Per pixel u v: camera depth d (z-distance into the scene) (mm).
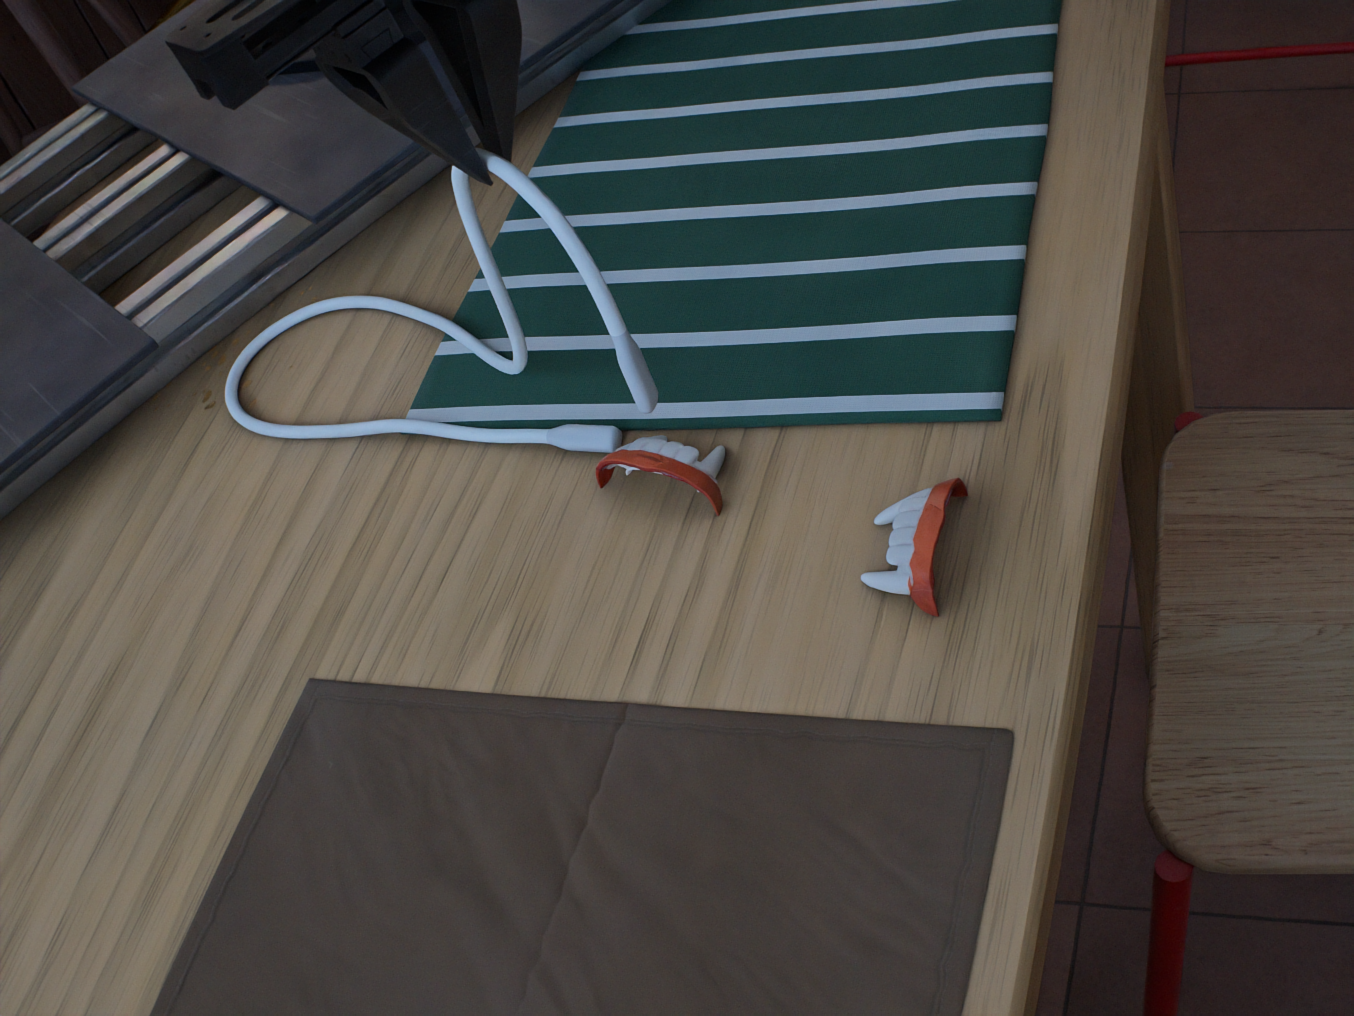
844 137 836
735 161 849
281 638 701
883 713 583
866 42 897
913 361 701
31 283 901
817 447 686
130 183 965
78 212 958
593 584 669
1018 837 532
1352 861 793
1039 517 625
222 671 697
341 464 772
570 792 598
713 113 889
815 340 731
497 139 569
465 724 636
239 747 663
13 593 781
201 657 708
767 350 736
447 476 743
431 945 568
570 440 721
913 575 603
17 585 784
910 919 522
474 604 681
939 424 675
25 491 829
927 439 671
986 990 498
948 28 883
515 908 569
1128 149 767
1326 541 933
